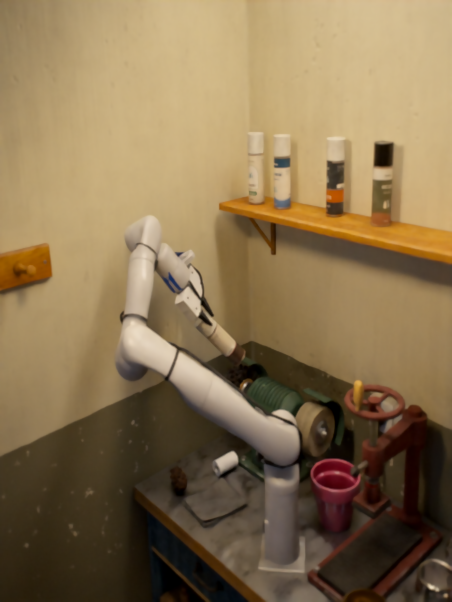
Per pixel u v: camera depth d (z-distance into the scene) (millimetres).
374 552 1633
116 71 1700
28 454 1717
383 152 1598
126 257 1825
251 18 1964
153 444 2022
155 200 1861
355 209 1797
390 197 1636
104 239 1765
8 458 1679
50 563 1829
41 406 1719
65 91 1612
